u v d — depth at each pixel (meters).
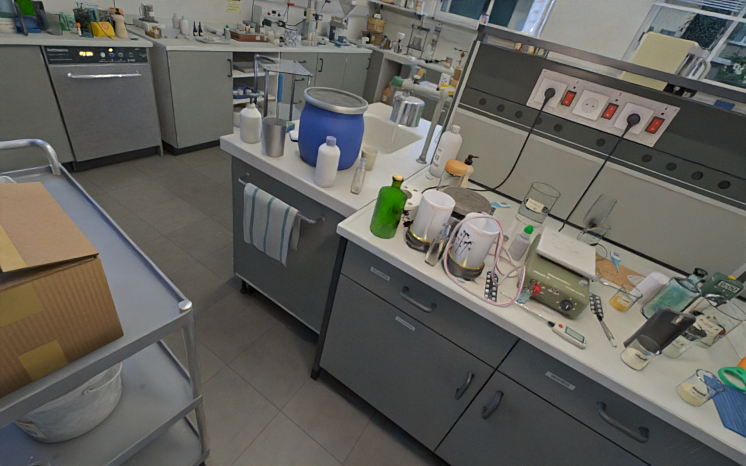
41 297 0.504
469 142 1.469
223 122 3.100
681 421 0.723
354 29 5.234
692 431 0.719
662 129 1.113
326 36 4.731
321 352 1.428
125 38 2.297
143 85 2.470
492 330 0.923
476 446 1.144
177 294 0.744
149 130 2.655
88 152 2.369
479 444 1.132
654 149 1.152
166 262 1.935
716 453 0.740
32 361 0.541
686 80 0.975
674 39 1.262
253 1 3.506
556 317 0.900
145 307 0.718
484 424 1.082
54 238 0.535
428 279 0.933
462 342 0.996
